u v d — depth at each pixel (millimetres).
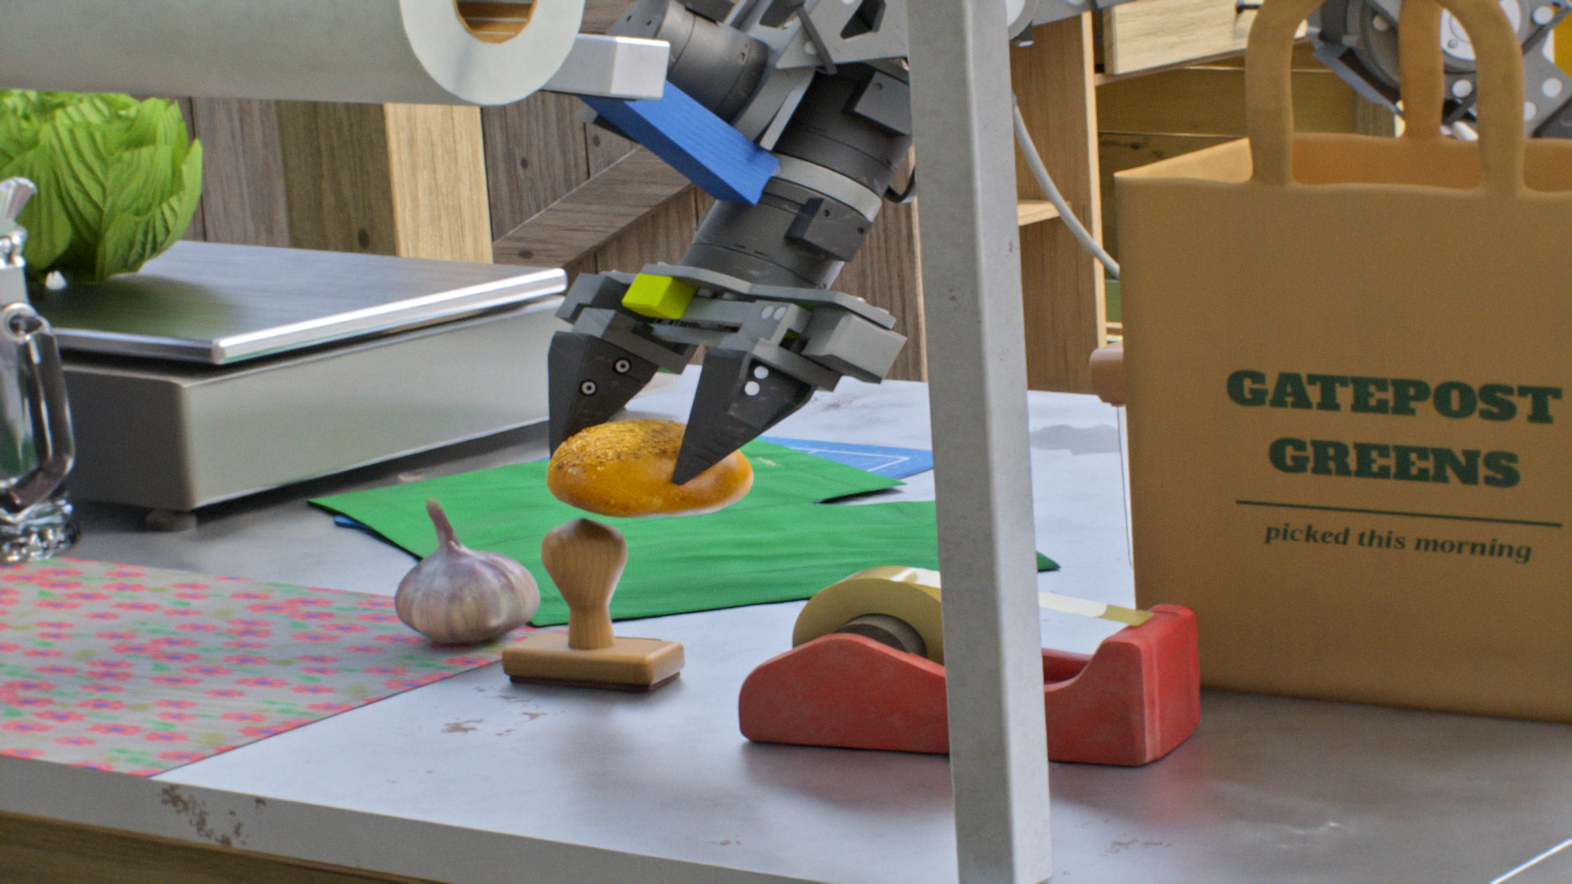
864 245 4178
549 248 4354
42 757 1568
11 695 1662
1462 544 1526
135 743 1582
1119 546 1841
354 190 2694
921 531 1864
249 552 1904
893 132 1622
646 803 1475
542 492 1985
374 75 1376
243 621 1769
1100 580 1779
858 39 1596
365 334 2035
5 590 1846
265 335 1953
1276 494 1558
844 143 1618
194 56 1411
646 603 1763
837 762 1517
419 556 1881
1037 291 5161
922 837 1420
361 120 2675
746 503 1941
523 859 1446
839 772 1504
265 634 1744
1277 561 1565
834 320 1564
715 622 1735
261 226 4573
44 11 1434
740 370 1558
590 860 1429
